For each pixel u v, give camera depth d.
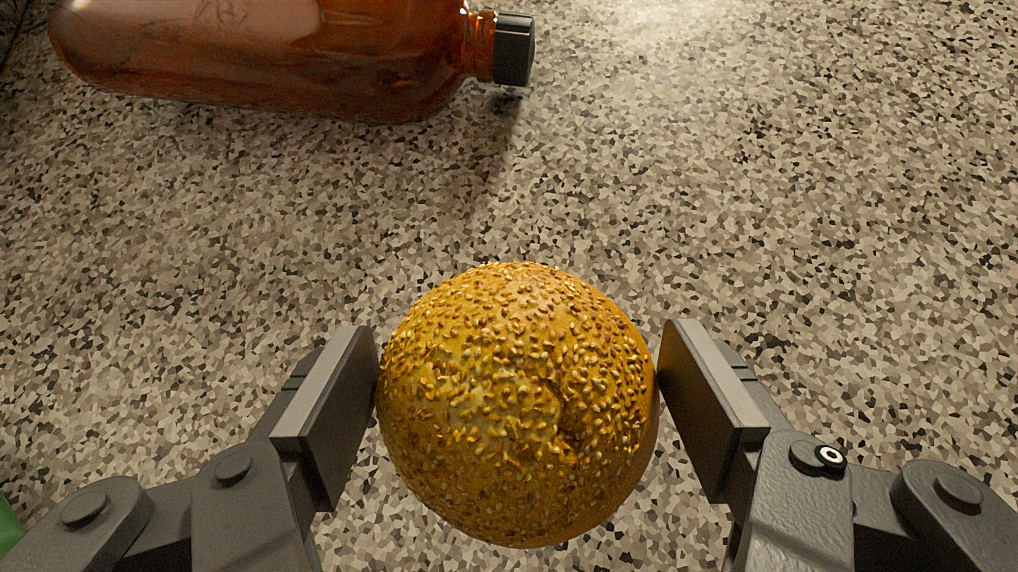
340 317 0.188
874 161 0.201
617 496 0.101
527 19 0.195
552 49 0.234
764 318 0.179
